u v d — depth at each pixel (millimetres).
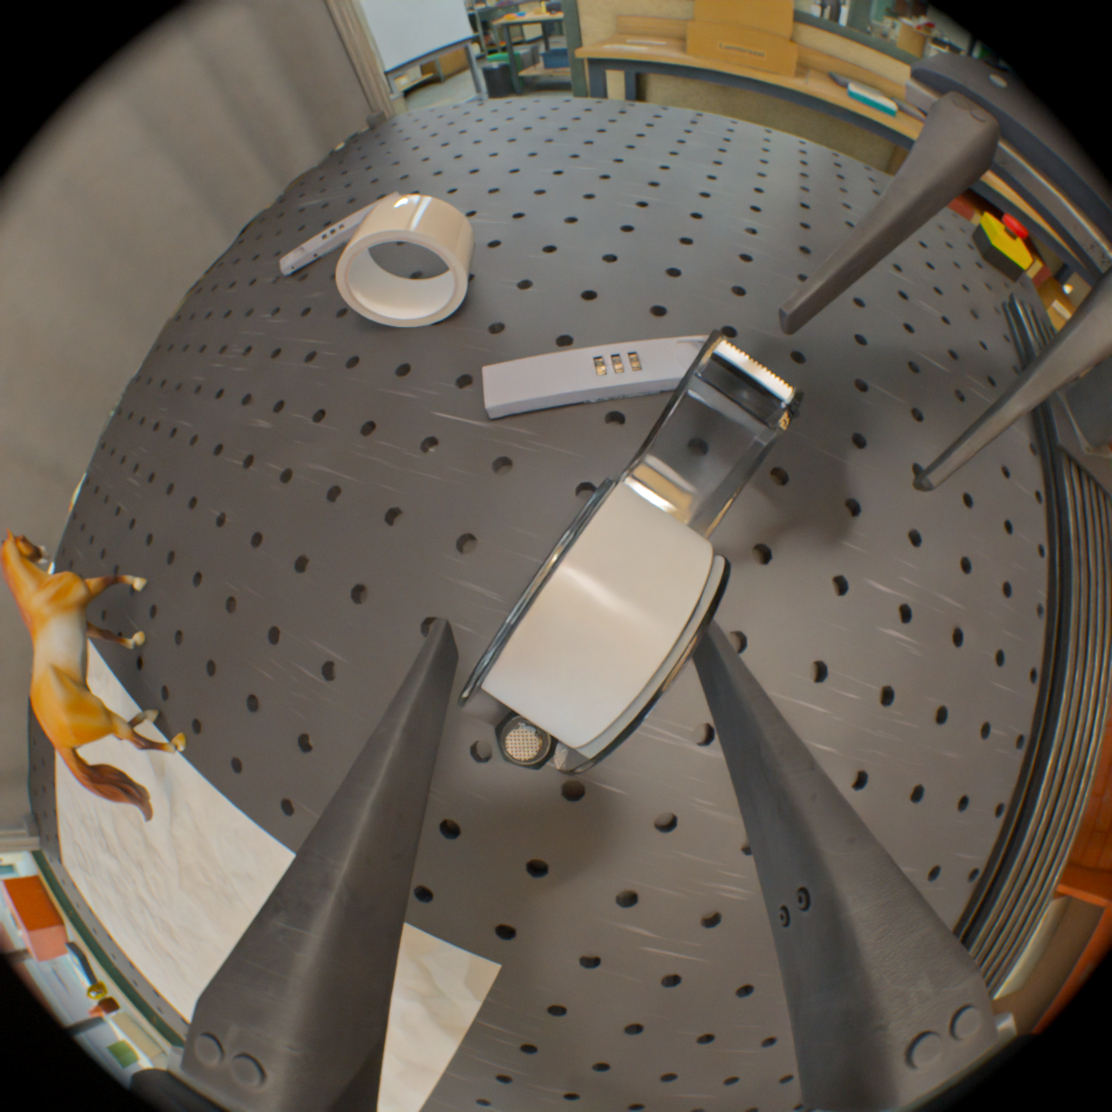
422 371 279
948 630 197
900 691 194
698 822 195
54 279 175
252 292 352
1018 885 112
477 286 296
